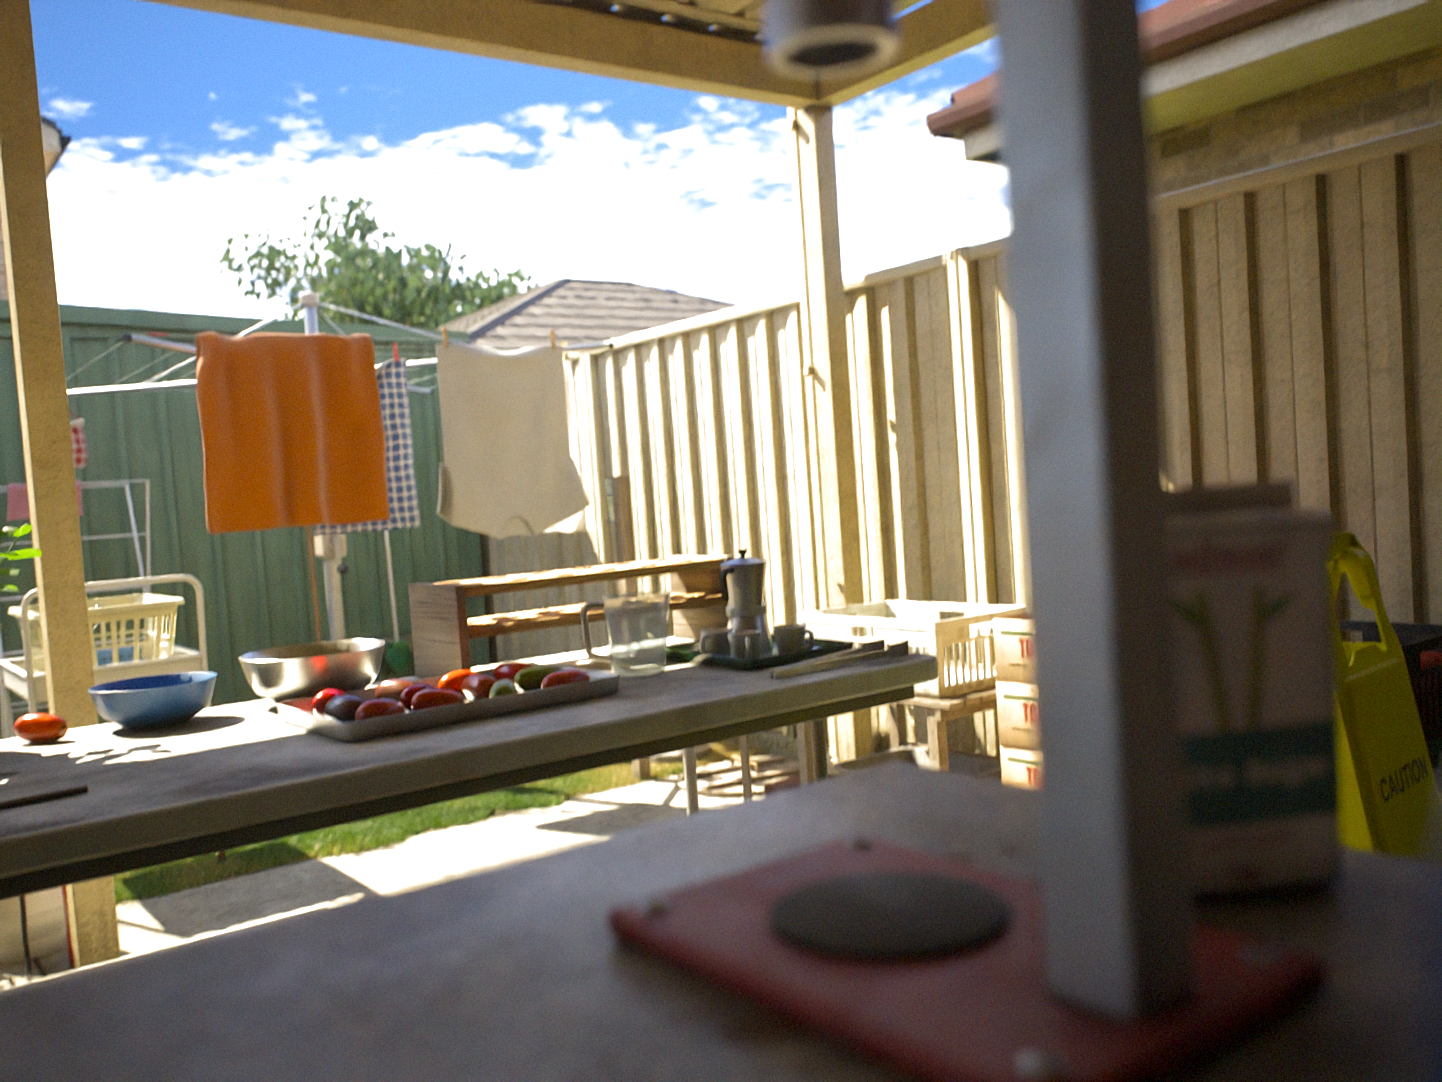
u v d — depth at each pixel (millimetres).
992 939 430
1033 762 3234
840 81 4154
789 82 4169
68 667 2905
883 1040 364
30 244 2860
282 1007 445
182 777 1558
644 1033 402
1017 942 426
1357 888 488
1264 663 478
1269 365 3235
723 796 4318
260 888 3631
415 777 1574
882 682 2060
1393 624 2852
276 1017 436
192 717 2041
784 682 1974
